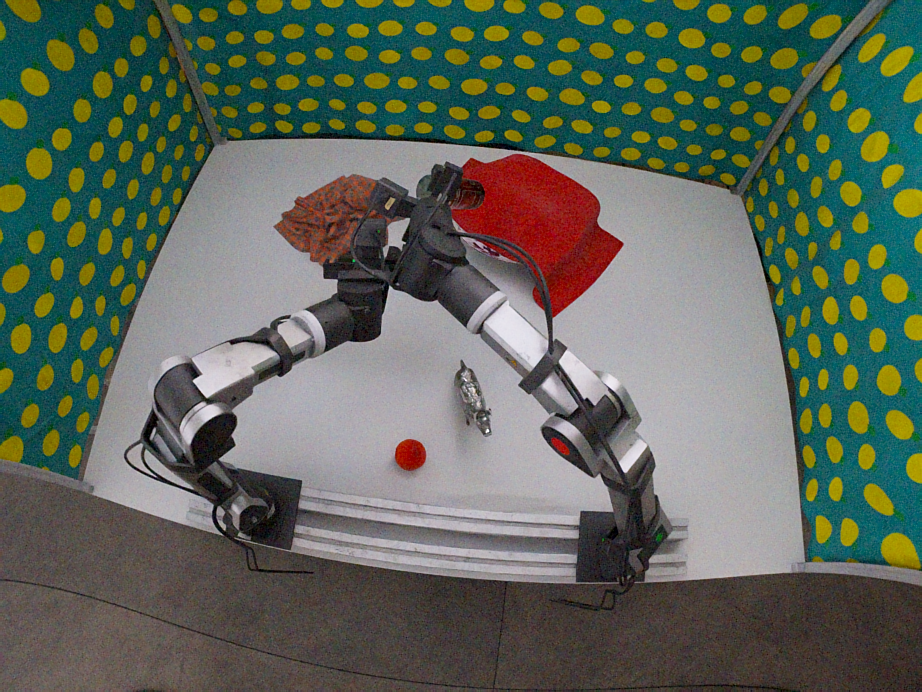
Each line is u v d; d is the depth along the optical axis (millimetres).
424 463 886
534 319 1021
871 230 712
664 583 1419
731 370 972
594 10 849
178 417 434
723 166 1182
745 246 1132
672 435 908
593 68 985
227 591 1393
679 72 942
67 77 690
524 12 888
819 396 847
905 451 620
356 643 1341
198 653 1283
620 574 534
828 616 1328
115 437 884
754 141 1062
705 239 1134
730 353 990
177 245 1109
